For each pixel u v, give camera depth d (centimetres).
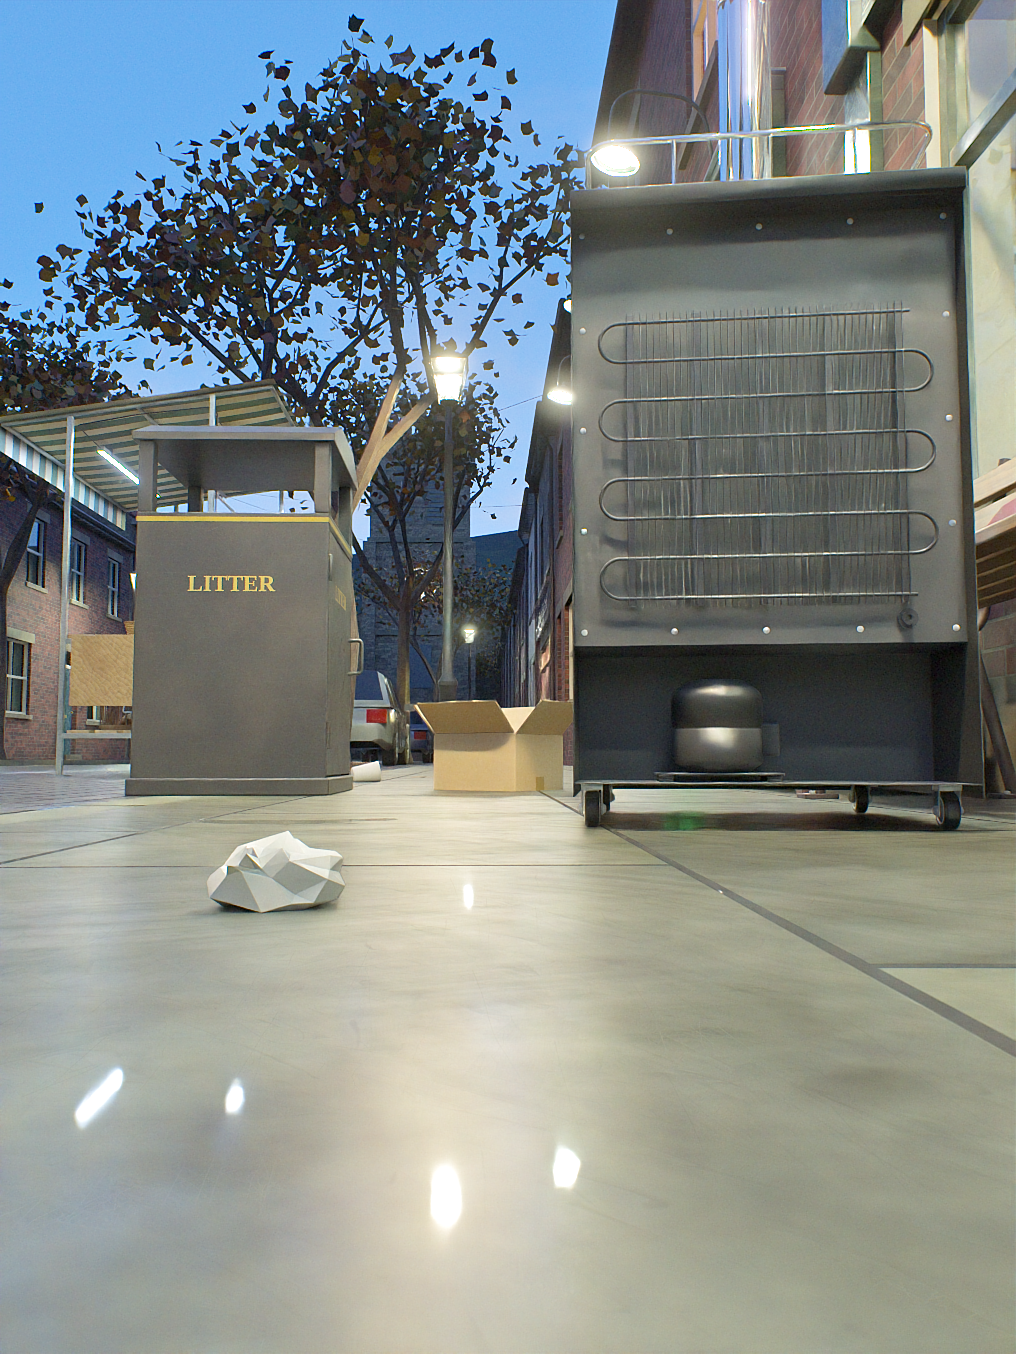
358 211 1177.4
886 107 345.0
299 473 308.5
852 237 142.1
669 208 141.0
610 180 1076.8
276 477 312.9
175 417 671.0
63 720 622.1
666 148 752.2
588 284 145.4
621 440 141.7
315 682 272.5
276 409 684.7
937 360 139.6
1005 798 247.1
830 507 138.2
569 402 921.3
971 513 134.5
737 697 139.8
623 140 144.8
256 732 271.1
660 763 155.1
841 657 153.6
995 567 189.8
